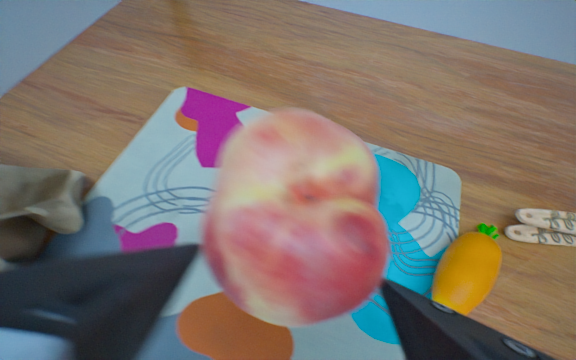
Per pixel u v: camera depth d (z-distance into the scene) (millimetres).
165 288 70
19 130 297
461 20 373
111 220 246
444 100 331
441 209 257
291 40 383
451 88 341
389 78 348
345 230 68
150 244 236
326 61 362
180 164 276
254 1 431
